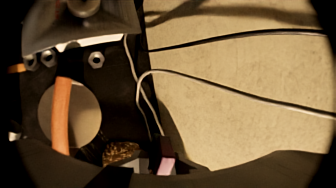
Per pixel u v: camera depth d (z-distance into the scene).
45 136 0.096
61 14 0.062
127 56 0.221
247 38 0.095
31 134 0.074
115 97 0.206
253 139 0.112
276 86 0.082
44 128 0.096
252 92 0.107
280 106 0.060
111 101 0.199
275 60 0.077
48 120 0.104
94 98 0.172
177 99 0.218
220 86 0.101
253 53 0.095
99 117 0.178
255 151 0.110
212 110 0.160
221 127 0.152
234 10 0.093
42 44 0.054
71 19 0.074
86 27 0.091
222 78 0.136
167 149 0.060
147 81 0.262
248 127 0.117
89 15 0.088
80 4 0.070
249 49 0.097
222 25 0.113
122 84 0.216
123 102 0.218
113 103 0.202
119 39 0.187
